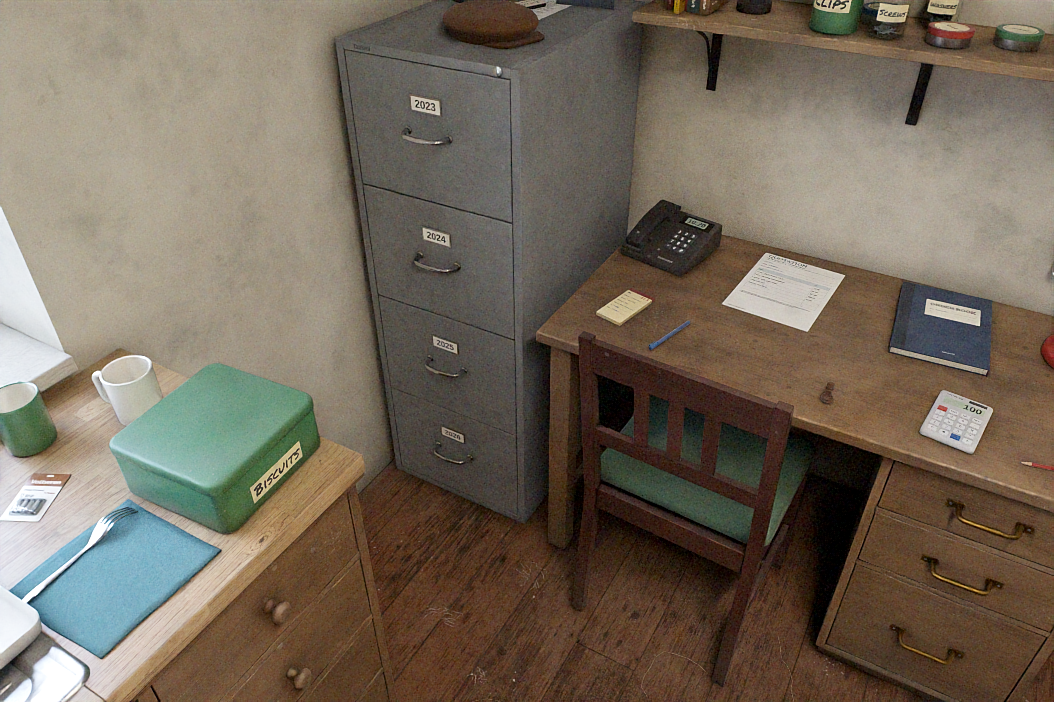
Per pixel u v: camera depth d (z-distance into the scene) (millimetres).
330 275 2031
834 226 2056
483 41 1686
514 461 2219
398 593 2162
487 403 2145
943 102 1781
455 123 1707
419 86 1703
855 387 1675
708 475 1618
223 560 1134
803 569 2220
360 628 1535
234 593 1122
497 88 1608
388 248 2018
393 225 1966
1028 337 1816
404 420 2379
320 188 1904
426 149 1785
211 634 1153
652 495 1829
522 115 1623
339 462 1291
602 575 2207
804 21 1691
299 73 1738
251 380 1295
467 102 1663
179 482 1134
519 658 2005
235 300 1772
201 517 1169
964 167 1829
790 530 2121
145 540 1159
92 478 1264
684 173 2189
